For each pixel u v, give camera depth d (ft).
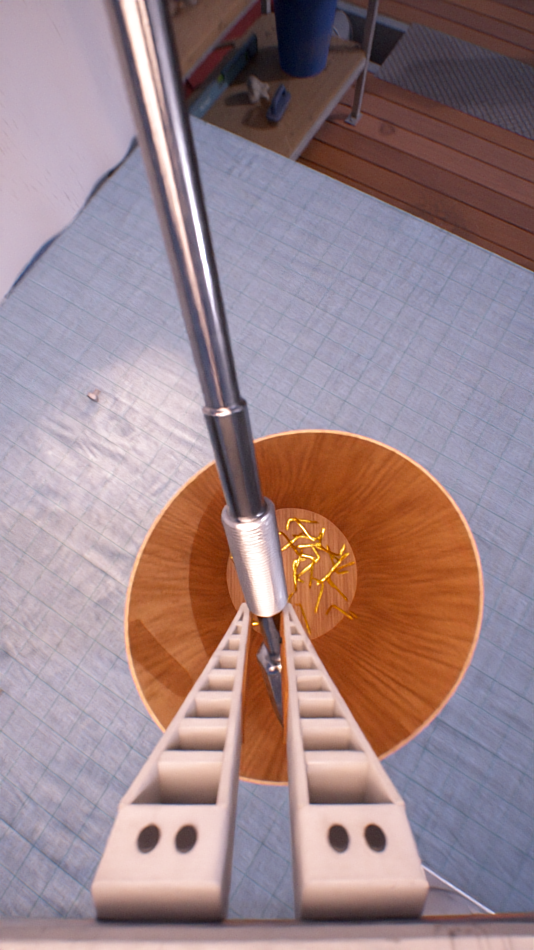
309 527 1.746
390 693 0.931
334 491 1.272
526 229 5.191
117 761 1.607
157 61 0.169
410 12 6.166
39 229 2.107
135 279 2.113
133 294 2.092
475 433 1.876
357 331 2.010
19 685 1.680
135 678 0.725
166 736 0.280
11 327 2.069
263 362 1.985
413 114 5.675
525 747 1.580
